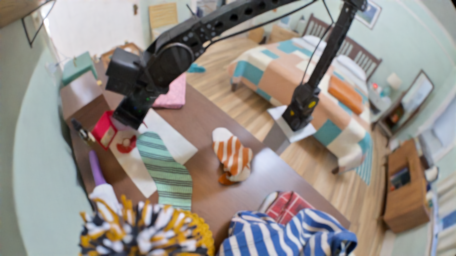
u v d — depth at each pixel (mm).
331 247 134
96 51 1176
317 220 215
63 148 298
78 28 836
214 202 326
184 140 409
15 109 105
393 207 859
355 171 1440
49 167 186
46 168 172
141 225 90
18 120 112
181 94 502
